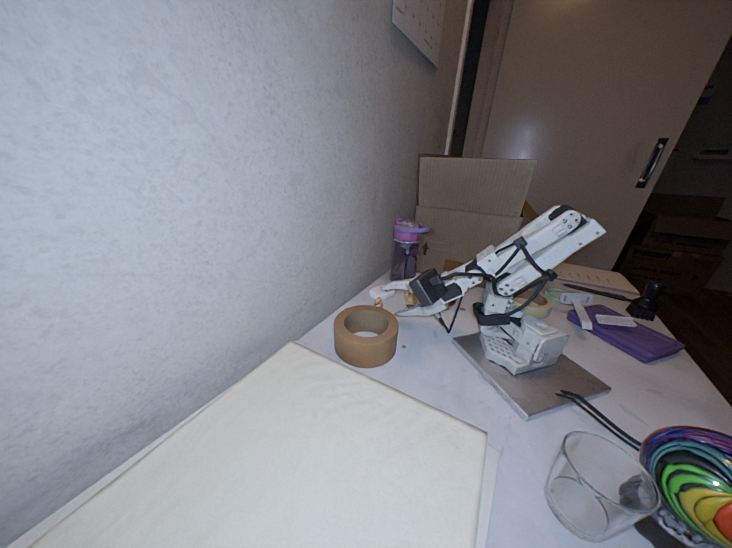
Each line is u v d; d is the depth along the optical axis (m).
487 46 1.492
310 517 0.203
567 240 0.323
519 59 1.404
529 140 1.510
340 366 0.350
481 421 0.319
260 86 0.299
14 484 0.207
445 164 0.560
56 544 0.185
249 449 0.248
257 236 0.348
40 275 0.191
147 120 0.221
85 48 0.183
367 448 0.252
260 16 0.279
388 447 0.253
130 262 0.236
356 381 0.327
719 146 2.051
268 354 0.424
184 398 0.315
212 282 0.309
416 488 0.222
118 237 0.224
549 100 1.405
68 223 0.197
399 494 0.218
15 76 0.162
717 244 2.017
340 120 0.432
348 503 0.211
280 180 0.357
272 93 0.314
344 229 0.525
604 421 0.323
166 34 0.218
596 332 0.480
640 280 2.331
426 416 0.285
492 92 1.551
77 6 0.175
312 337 0.459
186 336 0.298
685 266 2.146
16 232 0.177
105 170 0.207
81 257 0.207
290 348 0.380
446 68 0.783
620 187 1.392
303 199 0.404
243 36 0.270
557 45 1.314
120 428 0.263
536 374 0.377
